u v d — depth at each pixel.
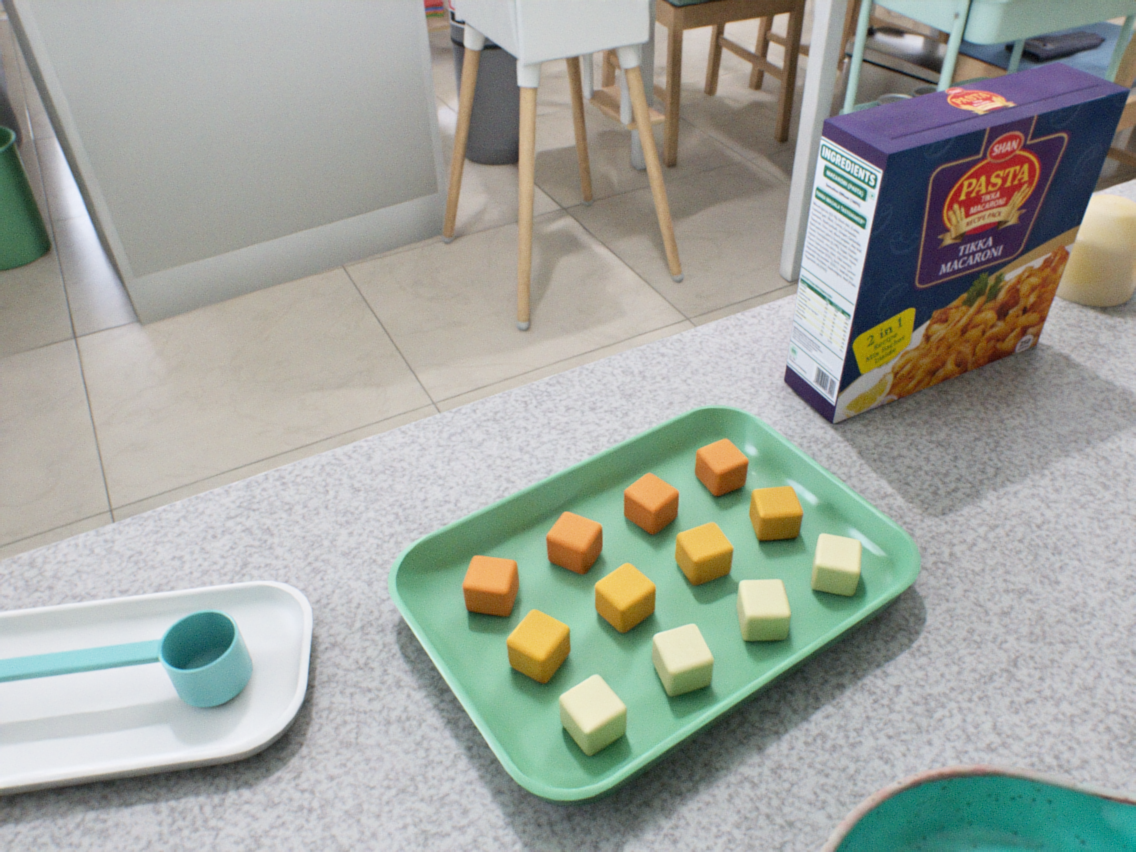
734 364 0.453
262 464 1.696
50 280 2.194
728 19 2.447
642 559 0.354
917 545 0.362
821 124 1.919
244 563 0.358
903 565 0.336
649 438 0.386
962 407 0.427
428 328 2.028
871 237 0.356
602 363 0.455
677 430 0.393
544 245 2.302
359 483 0.391
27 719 0.303
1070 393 0.434
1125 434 0.411
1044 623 0.333
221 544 0.366
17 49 3.453
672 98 2.509
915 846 0.261
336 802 0.284
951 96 0.374
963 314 0.416
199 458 1.710
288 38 1.886
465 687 0.305
